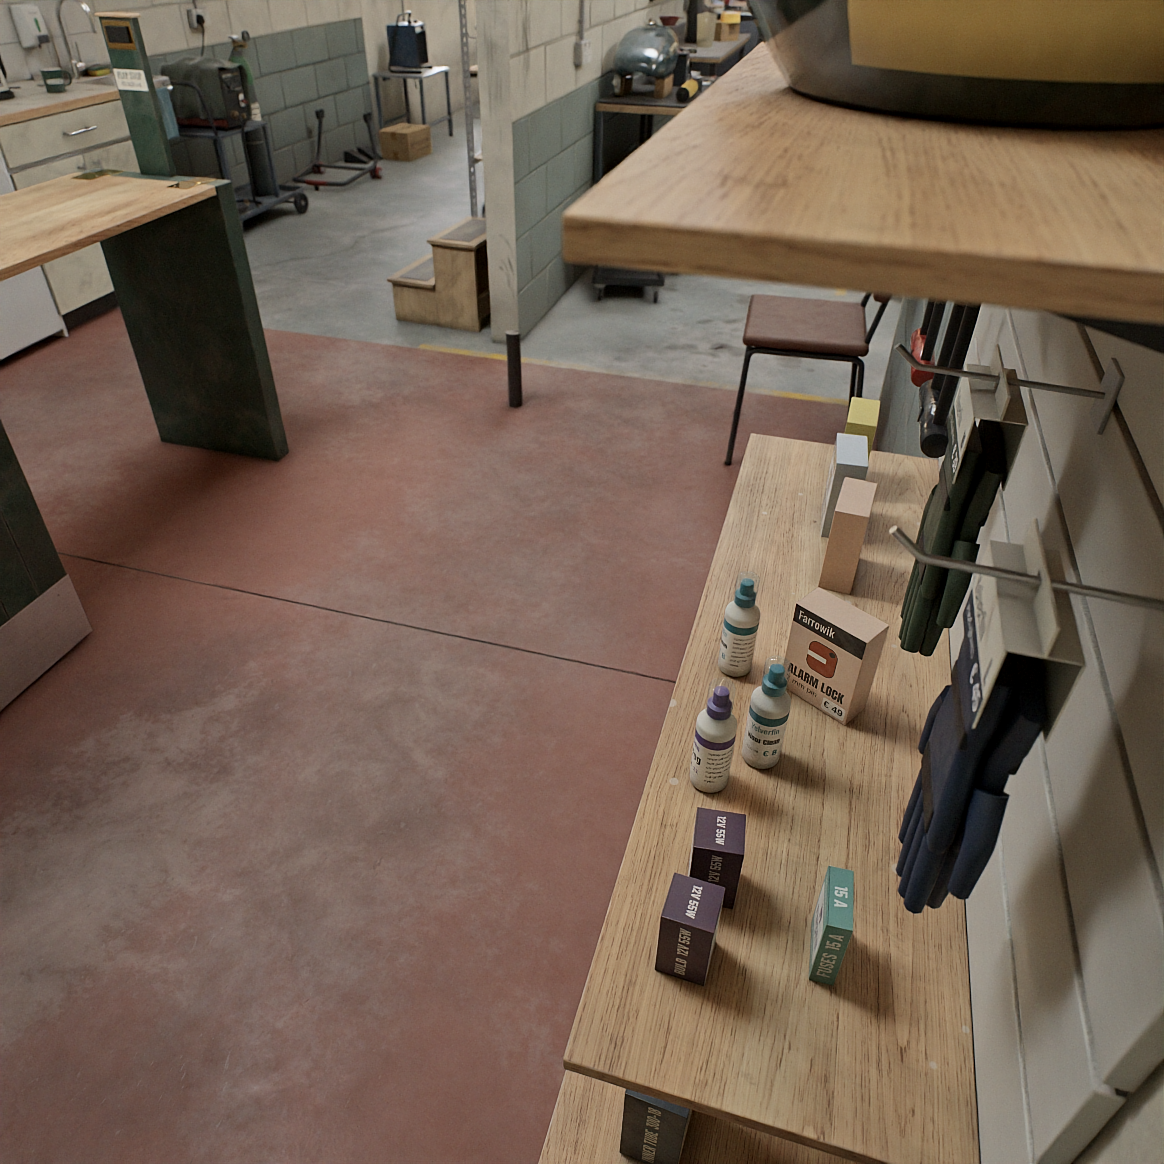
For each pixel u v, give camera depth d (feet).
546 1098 4.760
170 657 7.537
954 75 1.482
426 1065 4.891
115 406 11.322
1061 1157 1.840
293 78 20.169
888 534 4.444
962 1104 2.314
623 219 1.051
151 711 7.028
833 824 3.023
